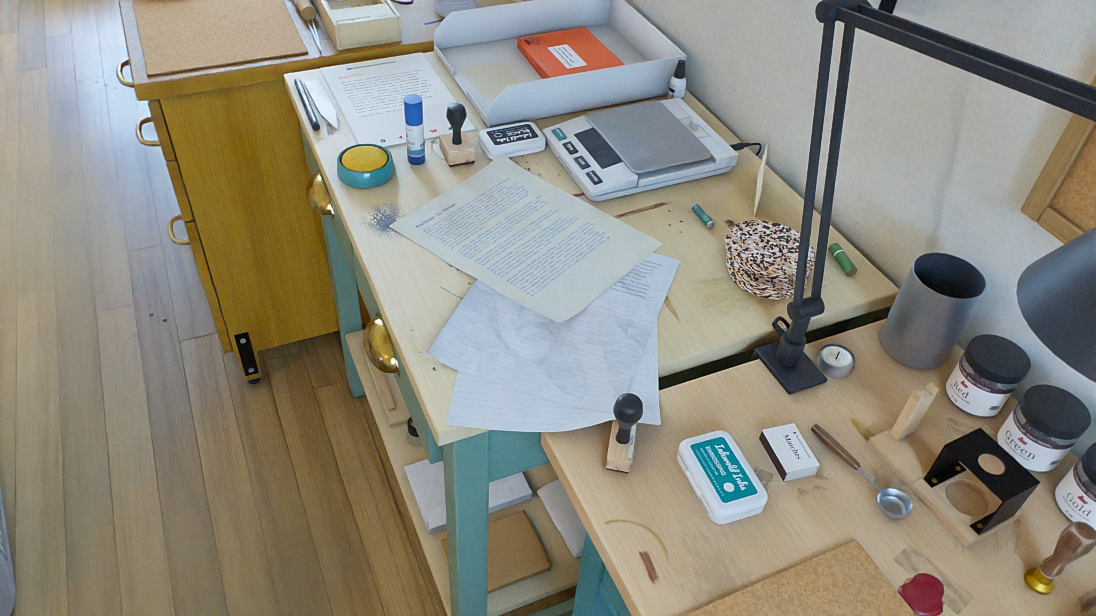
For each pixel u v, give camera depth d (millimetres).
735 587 737
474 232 1073
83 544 1549
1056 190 819
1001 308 930
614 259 1048
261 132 1451
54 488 1631
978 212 926
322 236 1648
